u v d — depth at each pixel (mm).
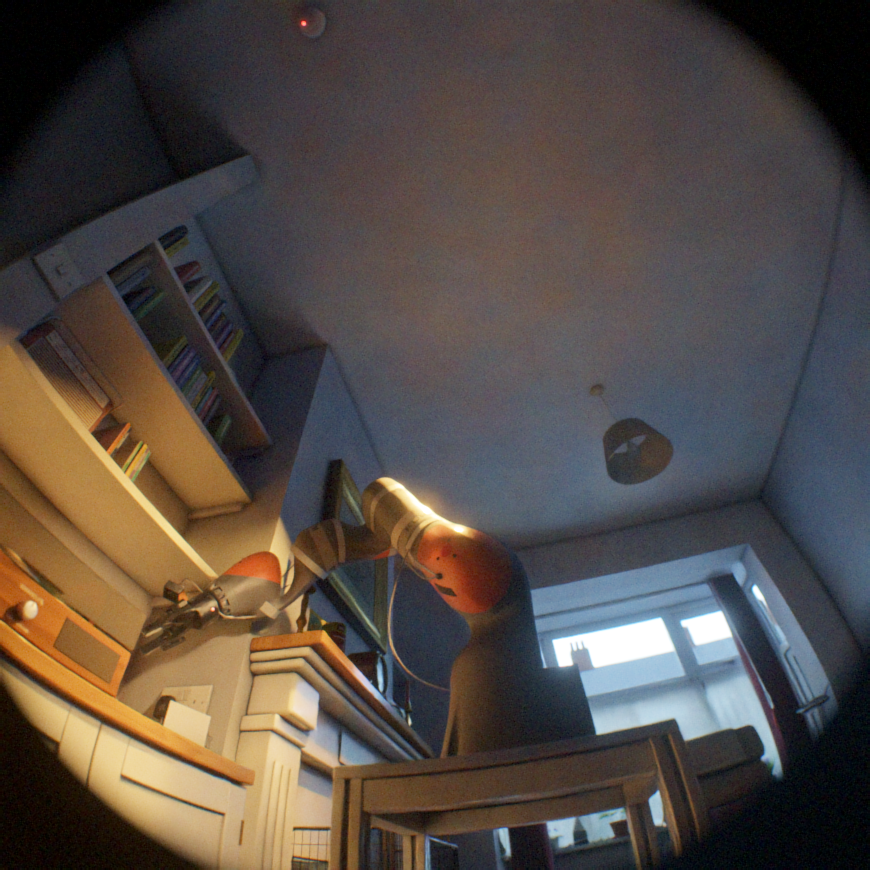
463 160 1813
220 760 721
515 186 1887
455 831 680
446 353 2393
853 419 2208
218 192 1397
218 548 1337
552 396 2610
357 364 2407
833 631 2404
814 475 2636
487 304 2229
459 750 590
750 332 2393
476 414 2665
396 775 504
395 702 2723
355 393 2525
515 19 1490
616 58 1575
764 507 3251
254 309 2179
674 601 3529
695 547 3165
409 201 1908
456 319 2272
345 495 1994
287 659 1037
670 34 1505
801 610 2585
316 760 1104
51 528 940
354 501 2067
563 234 2027
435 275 2123
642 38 1523
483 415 2673
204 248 1916
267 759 874
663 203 1945
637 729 482
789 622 2634
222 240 1958
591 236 2037
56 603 525
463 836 2143
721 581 3247
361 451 2513
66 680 484
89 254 794
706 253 2099
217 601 973
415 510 1087
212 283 1535
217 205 1861
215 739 878
